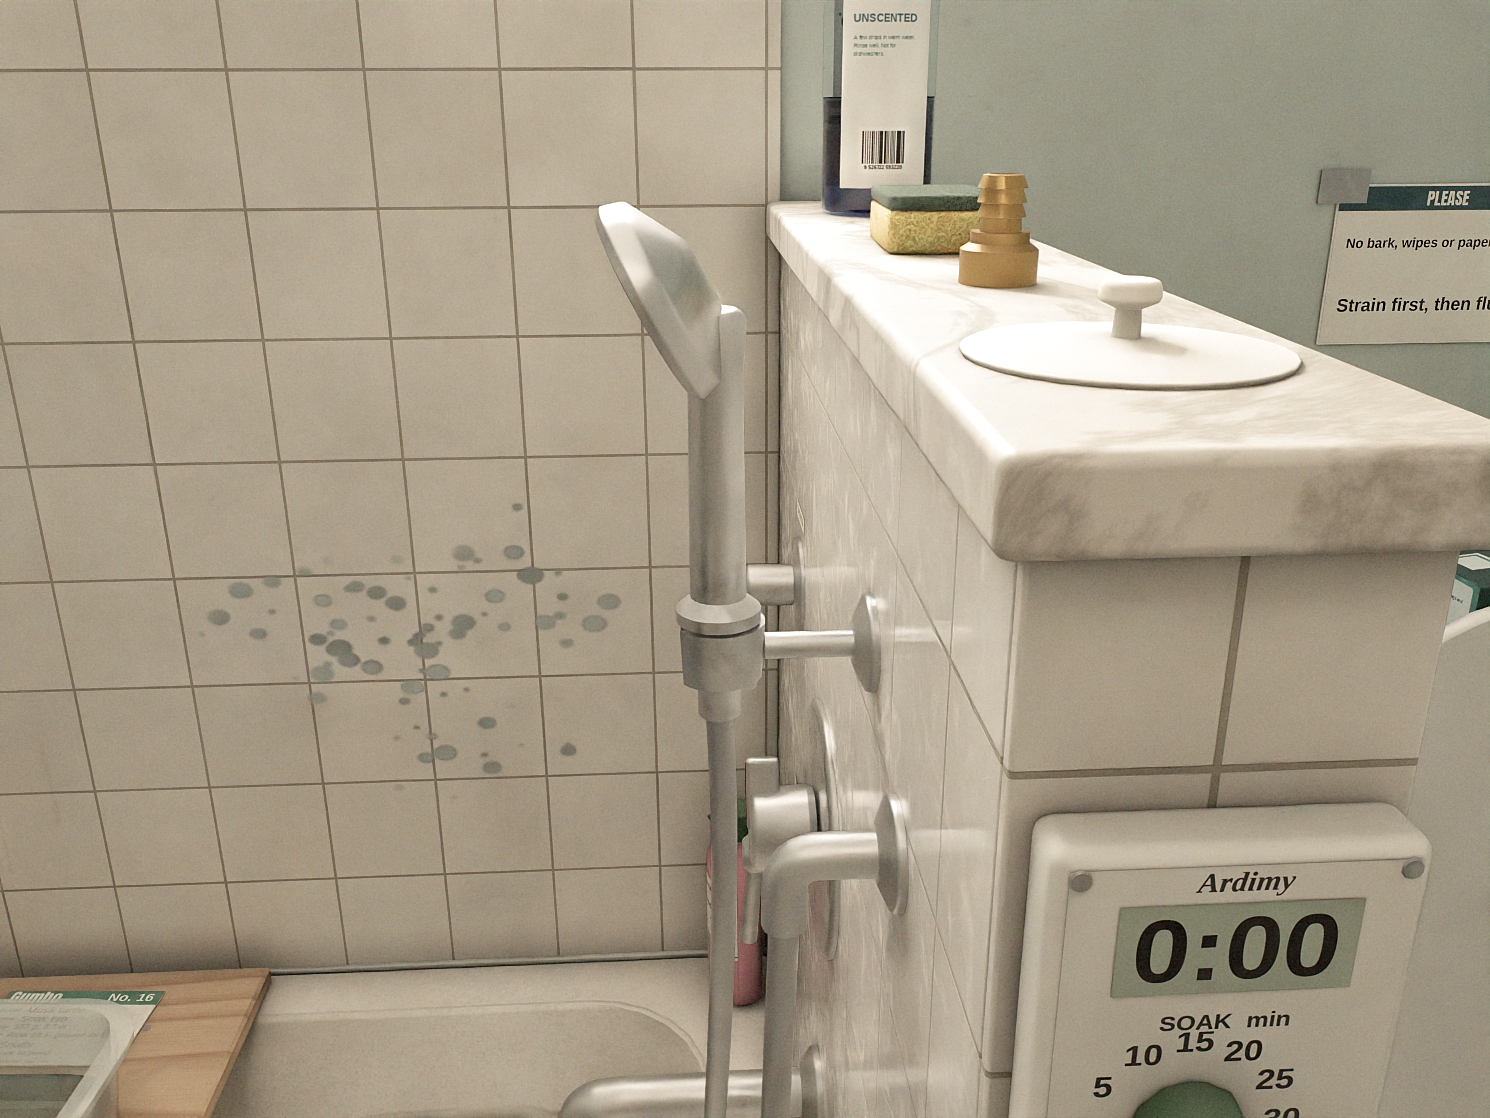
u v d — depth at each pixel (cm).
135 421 110.3
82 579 114.8
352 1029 124.9
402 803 124.7
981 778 39.8
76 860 124.6
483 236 106.8
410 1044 125.7
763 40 102.9
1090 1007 36.2
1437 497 32.8
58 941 127.6
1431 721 97.3
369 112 102.9
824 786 79.8
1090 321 50.3
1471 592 105.5
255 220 105.2
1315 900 35.5
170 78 101.1
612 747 124.0
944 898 46.0
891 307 53.7
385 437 112.1
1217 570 34.7
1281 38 106.2
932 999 48.8
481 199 105.7
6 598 115.0
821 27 103.7
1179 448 32.3
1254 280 113.0
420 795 124.5
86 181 103.4
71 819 123.0
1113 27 105.0
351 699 120.5
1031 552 32.6
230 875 126.2
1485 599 104.8
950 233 70.8
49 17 99.1
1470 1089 105.1
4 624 115.8
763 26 102.5
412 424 111.9
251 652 118.3
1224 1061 37.2
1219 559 34.6
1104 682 35.7
